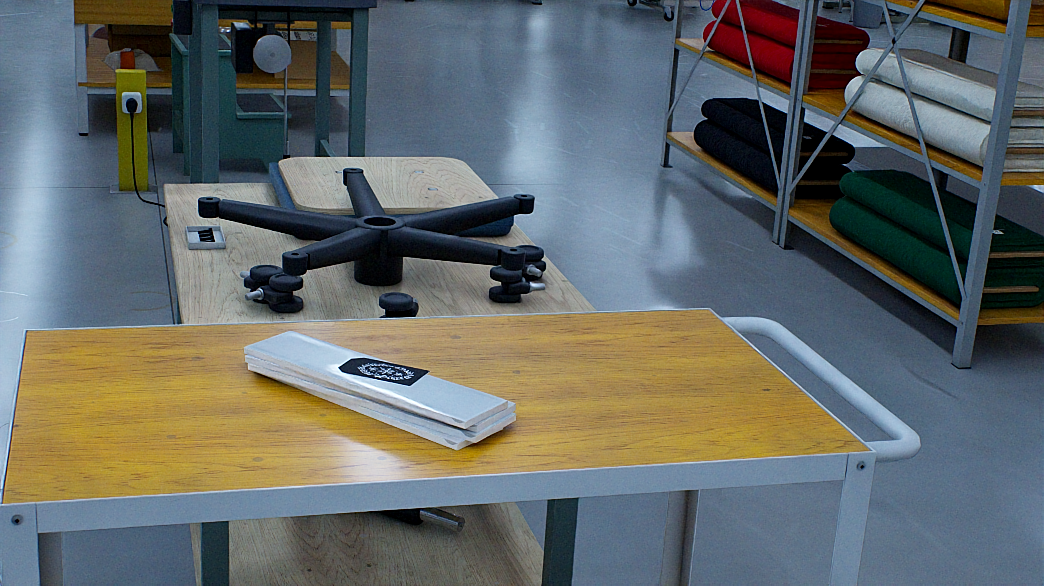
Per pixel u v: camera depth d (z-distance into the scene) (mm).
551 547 2303
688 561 1989
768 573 2757
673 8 10269
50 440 1401
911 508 3059
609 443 1472
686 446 1476
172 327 1715
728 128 5358
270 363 1562
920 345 4040
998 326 4238
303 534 2496
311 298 2210
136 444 1404
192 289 2217
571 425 1510
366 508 1360
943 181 4978
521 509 2949
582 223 5039
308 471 1370
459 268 2397
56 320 3826
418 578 2377
